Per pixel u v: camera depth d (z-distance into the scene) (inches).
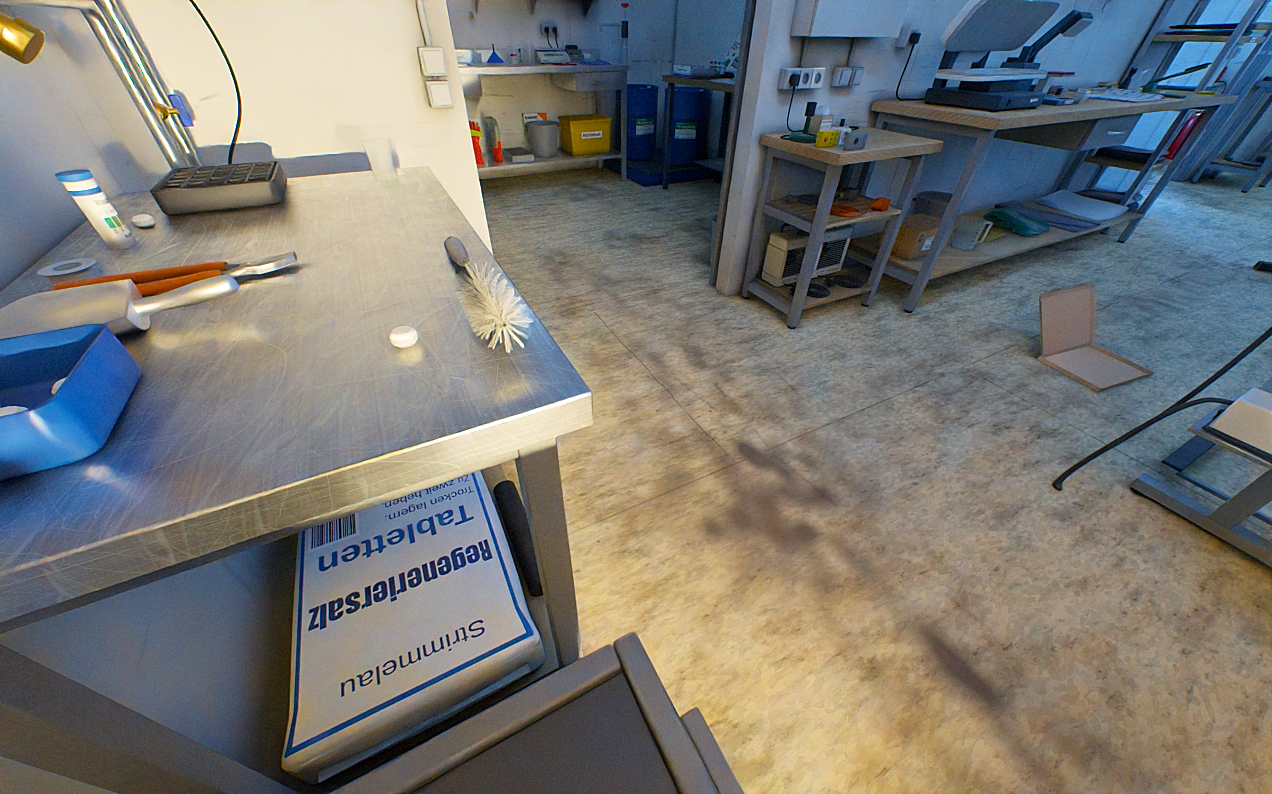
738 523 52.52
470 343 18.14
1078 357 80.64
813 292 88.93
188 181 30.37
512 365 17.00
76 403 12.81
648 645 41.98
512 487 44.82
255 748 29.80
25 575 10.62
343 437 13.92
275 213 30.19
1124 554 50.07
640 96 161.39
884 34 73.72
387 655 30.14
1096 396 72.05
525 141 165.54
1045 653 41.92
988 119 70.85
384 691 28.51
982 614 44.66
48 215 26.50
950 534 51.77
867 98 85.27
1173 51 123.39
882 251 87.51
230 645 30.59
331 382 16.04
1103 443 63.73
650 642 42.19
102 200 23.96
